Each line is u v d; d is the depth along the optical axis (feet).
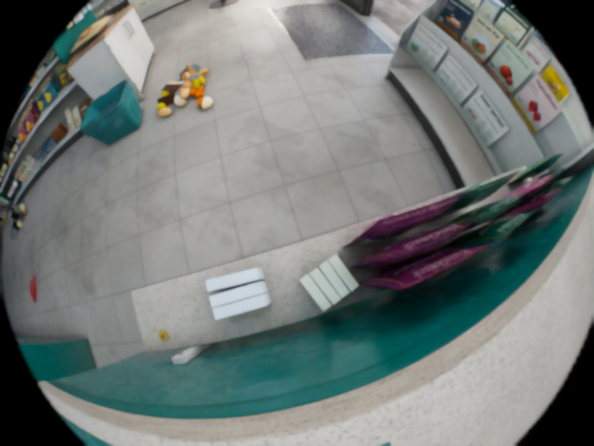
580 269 0.308
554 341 0.262
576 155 1.090
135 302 1.076
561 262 0.324
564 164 1.386
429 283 1.014
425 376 0.310
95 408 0.281
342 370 0.473
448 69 2.642
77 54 1.896
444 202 0.673
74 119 3.562
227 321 1.067
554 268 0.330
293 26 4.953
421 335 0.493
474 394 0.263
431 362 0.347
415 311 0.704
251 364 0.696
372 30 4.987
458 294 0.652
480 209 0.764
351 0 5.239
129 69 3.346
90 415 0.226
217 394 0.474
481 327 0.364
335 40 4.716
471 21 1.804
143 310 1.066
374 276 0.914
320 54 4.501
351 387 0.380
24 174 3.083
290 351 0.749
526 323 0.293
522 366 0.263
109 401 0.362
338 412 0.302
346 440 0.257
